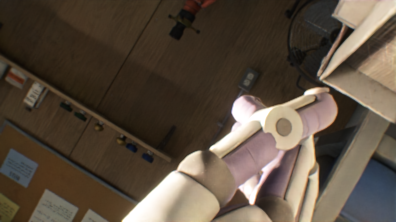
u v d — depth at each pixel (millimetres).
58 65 3126
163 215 206
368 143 778
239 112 295
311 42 3033
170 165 3035
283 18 3055
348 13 543
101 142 3072
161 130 3053
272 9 3064
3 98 3134
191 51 3077
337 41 653
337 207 774
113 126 2851
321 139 1159
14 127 3099
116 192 3027
